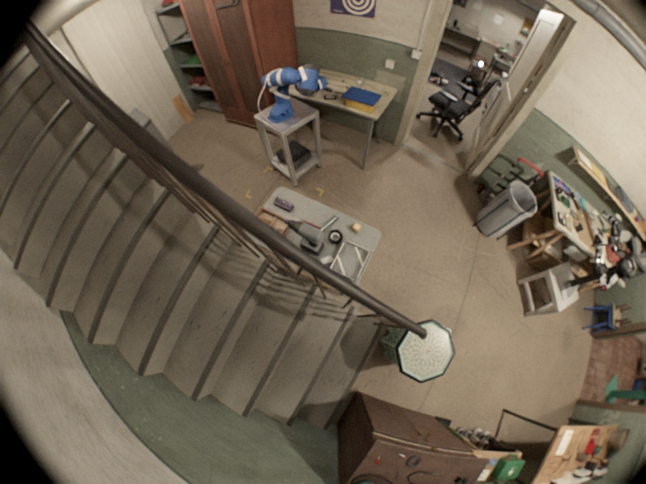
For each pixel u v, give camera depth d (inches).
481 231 77.05
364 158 81.04
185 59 77.47
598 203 49.79
